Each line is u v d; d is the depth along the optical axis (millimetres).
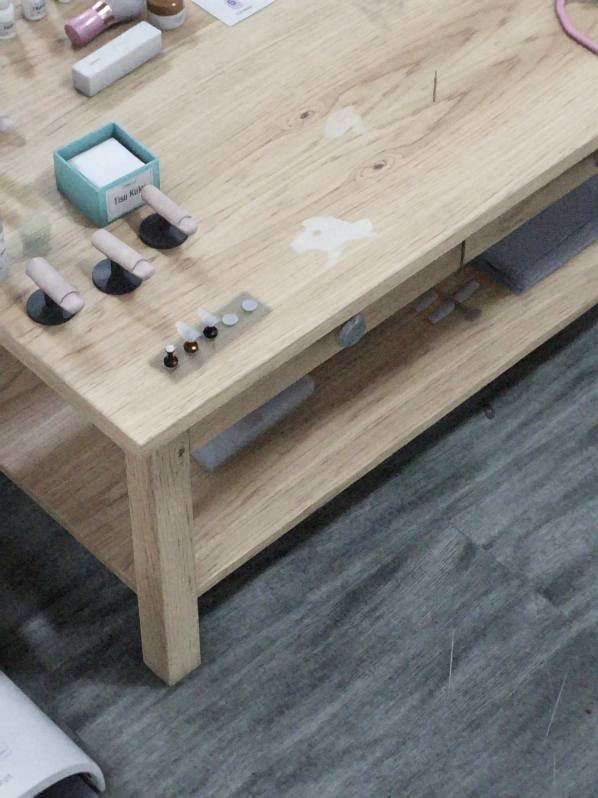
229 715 2008
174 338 1724
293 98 1932
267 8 2023
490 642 2067
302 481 2050
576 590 2111
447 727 2000
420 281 1934
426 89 1941
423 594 2107
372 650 2060
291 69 1960
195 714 2009
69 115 1914
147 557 1894
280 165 1869
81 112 1917
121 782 1957
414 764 1972
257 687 2030
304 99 1931
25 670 2042
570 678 2039
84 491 2040
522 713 2011
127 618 2085
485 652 2059
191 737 1991
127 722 2002
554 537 2157
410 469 2218
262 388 1840
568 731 1998
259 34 1995
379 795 1949
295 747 1984
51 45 1983
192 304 1751
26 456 2070
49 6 2023
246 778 1961
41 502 2036
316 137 1895
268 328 1732
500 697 2024
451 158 1876
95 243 1750
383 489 2199
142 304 1751
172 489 1820
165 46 1982
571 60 1971
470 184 1853
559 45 1986
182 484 1827
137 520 1866
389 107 1924
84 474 2055
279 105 1925
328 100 1930
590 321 2366
